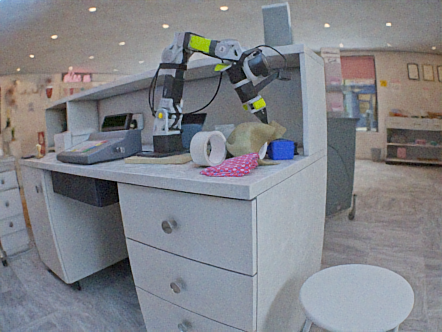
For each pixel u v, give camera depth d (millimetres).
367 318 494
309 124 860
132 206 755
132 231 778
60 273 1272
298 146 1141
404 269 1355
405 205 2451
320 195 1041
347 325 487
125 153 1024
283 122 1158
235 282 607
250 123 774
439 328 753
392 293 561
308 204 898
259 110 785
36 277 1384
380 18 2997
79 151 969
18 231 1686
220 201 589
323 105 1026
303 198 842
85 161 895
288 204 726
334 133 1986
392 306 510
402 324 902
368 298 569
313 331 1017
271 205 628
